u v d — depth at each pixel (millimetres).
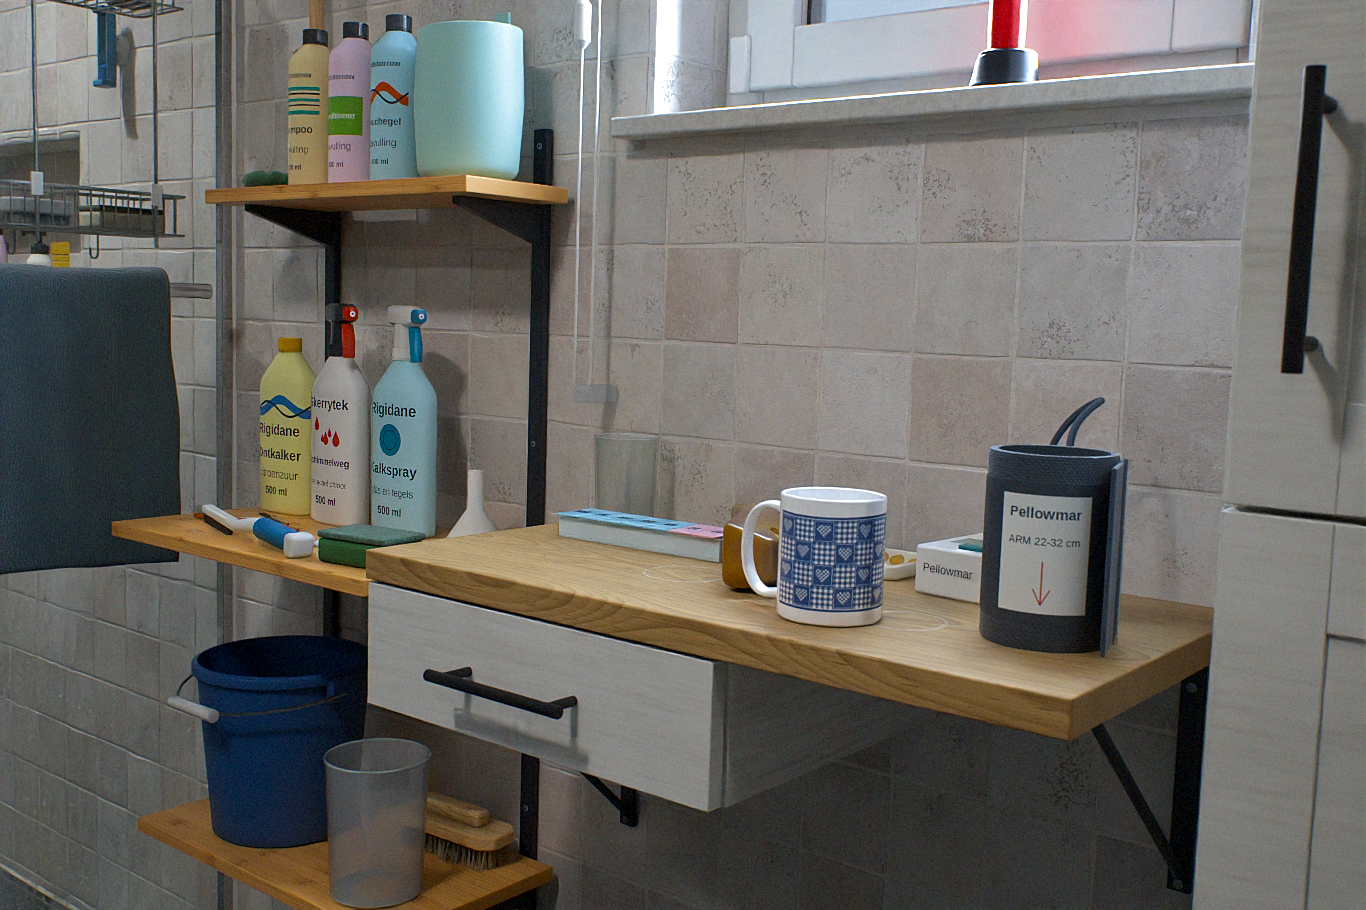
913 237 1307
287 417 1783
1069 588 962
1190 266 1144
